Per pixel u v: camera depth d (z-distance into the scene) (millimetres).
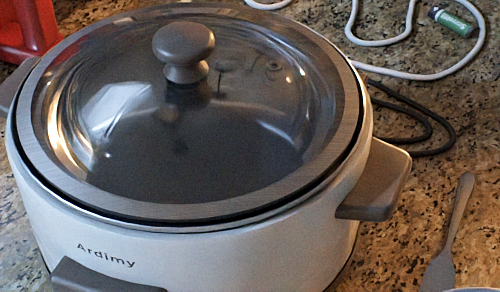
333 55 566
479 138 732
